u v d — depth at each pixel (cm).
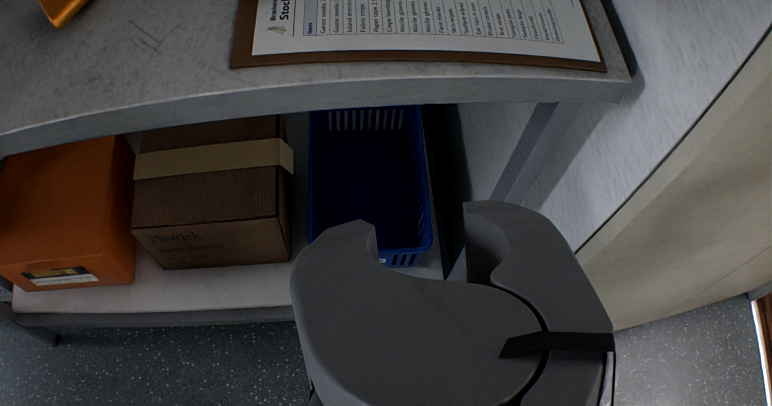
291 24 34.6
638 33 37.6
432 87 35.4
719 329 125.5
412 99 36.3
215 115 34.3
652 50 35.9
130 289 90.4
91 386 102.5
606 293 67.9
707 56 28.7
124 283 89.7
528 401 7.2
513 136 72.1
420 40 35.1
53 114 30.4
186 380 107.4
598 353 7.9
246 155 82.1
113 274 84.8
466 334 9.2
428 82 34.8
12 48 32.6
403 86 34.9
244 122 84.7
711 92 28.8
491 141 82.7
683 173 34.2
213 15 34.9
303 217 100.5
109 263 80.2
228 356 111.0
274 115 85.7
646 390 116.9
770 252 73.4
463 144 100.9
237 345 112.3
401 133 108.7
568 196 55.1
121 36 33.6
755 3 22.5
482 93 36.6
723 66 27.1
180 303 90.9
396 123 105.6
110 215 80.9
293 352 113.4
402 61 34.6
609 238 46.3
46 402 98.2
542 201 62.9
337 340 9.6
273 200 79.7
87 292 88.6
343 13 35.4
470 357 8.5
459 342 9.0
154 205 77.1
